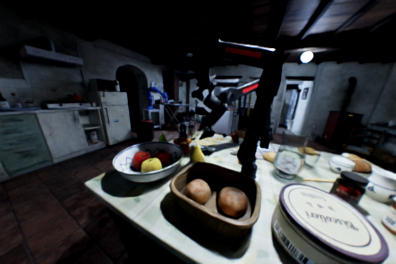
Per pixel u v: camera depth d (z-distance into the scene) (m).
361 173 0.504
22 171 1.370
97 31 1.770
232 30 2.047
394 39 1.572
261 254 0.218
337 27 1.669
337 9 1.347
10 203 0.980
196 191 0.324
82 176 1.425
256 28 1.928
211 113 0.547
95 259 0.681
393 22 1.424
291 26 1.779
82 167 1.608
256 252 0.222
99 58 2.328
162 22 1.870
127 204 0.315
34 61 1.566
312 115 3.501
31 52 1.322
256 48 0.314
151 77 3.716
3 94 1.380
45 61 1.592
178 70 4.189
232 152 0.675
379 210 0.313
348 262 0.151
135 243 0.511
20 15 1.386
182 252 0.219
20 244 0.706
